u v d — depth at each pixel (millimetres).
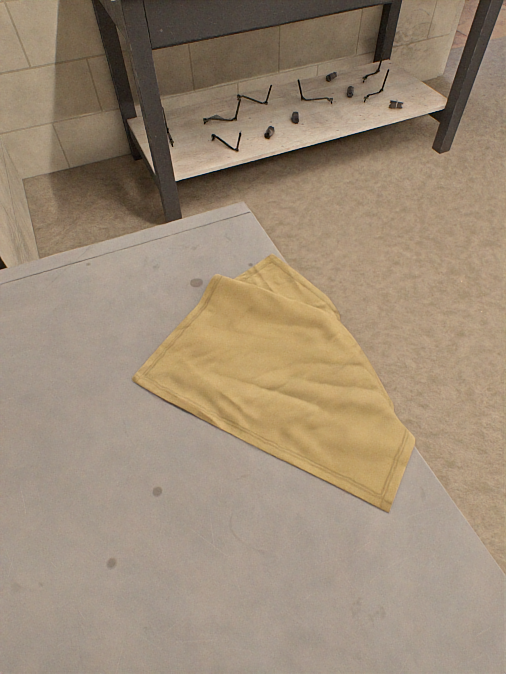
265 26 1471
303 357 416
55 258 505
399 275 1722
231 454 361
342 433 368
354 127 1984
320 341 424
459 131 2332
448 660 279
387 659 280
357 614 294
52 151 2117
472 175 2099
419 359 1487
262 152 1881
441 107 2082
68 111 2020
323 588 303
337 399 388
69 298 468
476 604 297
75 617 297
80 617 297
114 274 488
